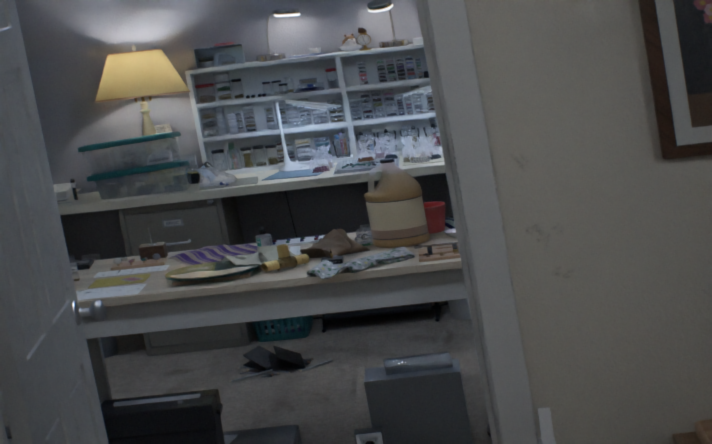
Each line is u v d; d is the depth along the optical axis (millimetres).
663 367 3335
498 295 3300
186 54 7971
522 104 3252
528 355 3336
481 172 3260
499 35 3231
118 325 5302
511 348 3318
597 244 3296
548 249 3299
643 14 3194
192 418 5343
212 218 7543
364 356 7209
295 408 6528
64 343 4035
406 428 5808
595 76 3241
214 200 7528
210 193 7503
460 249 3354
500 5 3221
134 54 7692
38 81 8005
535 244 3298
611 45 3230
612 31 3226
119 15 7945
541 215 3288
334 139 8007
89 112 8025
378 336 7536
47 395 3741
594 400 3349
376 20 7928
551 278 3309
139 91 7639
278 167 7890
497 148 3268
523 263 3305
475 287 3315
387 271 5221
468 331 7437
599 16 3221
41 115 8032
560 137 3262
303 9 7925
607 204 3282
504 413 3340
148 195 7556
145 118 7806
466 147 3252
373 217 5540
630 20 3221
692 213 3282
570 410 3353
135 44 7967
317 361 7216
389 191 5497
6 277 3550
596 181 3275
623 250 3297
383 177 5553
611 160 3267
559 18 3223
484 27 3229
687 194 3276
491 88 3248
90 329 5306
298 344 7559
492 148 3268
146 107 7799
